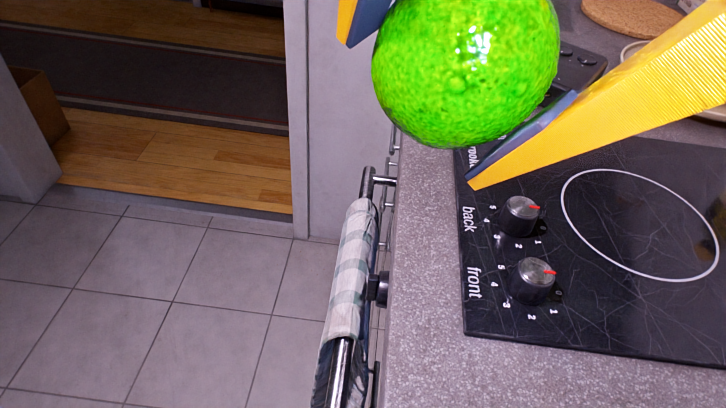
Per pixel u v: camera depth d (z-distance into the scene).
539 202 0.432
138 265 1.417
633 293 0.365
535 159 0.085
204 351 1.242
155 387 1.162
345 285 0.556
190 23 2.605
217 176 1.733
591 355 0.329
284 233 1.566
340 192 1.410
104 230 1.500
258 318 1.328
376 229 0.653
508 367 0.316
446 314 0.341
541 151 0.082
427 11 0.089
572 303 0.352
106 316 1.286
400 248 0.383
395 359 0.312
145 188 1.652
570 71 0.562
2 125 1.369
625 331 0.339
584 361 0.325
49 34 2.353
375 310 1.385
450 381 0.305
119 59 2.248
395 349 0.317
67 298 1.314
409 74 0.094
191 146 1.843
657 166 0.492
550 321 0.339
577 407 0.301
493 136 0.102
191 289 1.374
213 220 1.576
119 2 2.708
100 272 1.386
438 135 0.102
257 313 1.339
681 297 0.367
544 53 0.090
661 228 0.423
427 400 0.294
